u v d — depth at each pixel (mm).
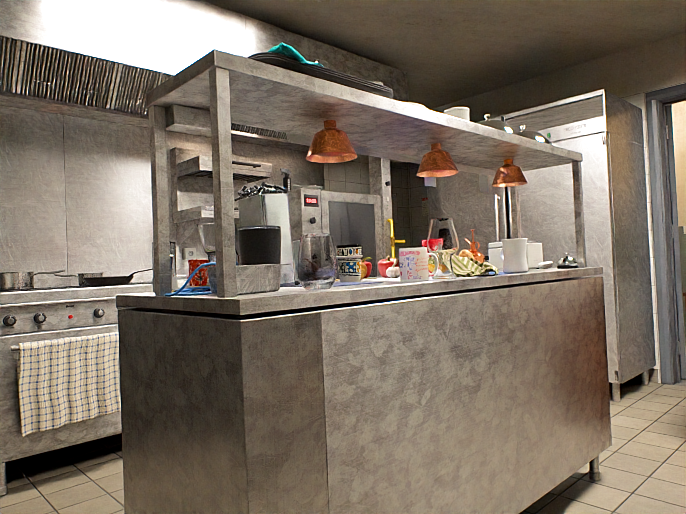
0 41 2675
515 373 1669
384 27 3345
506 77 4369
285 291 1206
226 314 1116
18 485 2387
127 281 2781
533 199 3623
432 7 3107
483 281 1562
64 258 3138
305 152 4485
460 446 1443
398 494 1258
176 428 1181
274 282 1202
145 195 3499
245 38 2918
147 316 1288
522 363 1703
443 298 1419
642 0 3130
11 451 2282
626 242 3430
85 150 3248
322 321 1115
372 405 1210
